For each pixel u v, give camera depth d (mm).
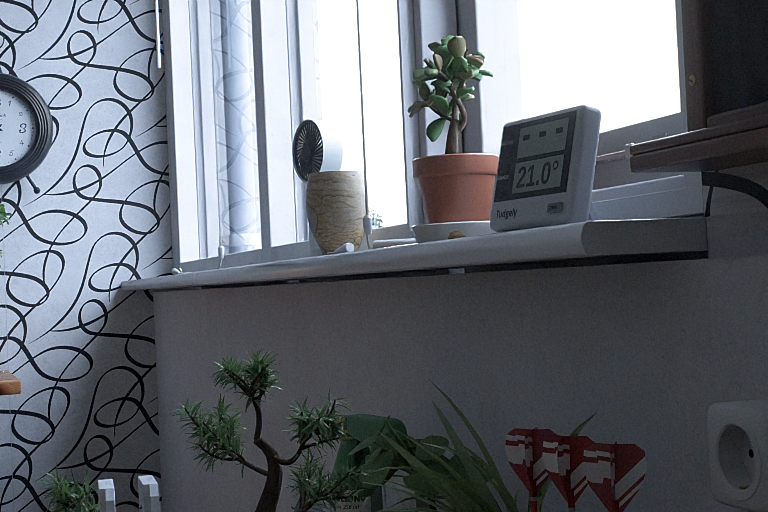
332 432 929
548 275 1122
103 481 1317
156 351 3125
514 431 809
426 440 1174
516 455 809
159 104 3164
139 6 3158
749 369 850
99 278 3102
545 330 1132
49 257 3066
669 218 924
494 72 1506
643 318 975
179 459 2879
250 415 2211
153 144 3156
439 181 1211
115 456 3097
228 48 3101
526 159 1080
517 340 1187
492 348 1241
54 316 3064
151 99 3159
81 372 3079
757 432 772
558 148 1039
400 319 1483
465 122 1238
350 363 1667
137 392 3120
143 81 3154
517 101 1514
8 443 3020
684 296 921
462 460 1033
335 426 924
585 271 1059
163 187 3159
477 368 1277
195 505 2717
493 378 1241
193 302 2659
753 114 837
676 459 938
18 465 3025
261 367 941
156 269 3146
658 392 958
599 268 1036
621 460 716
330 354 1750
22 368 3036
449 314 1341
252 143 3124
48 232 3068
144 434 3121
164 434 3057
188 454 2773
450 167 1203
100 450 3087
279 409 2022
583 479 757
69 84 3097
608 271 1023
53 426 3054
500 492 972
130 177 3135
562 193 1024
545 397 1136
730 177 897
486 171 1212
